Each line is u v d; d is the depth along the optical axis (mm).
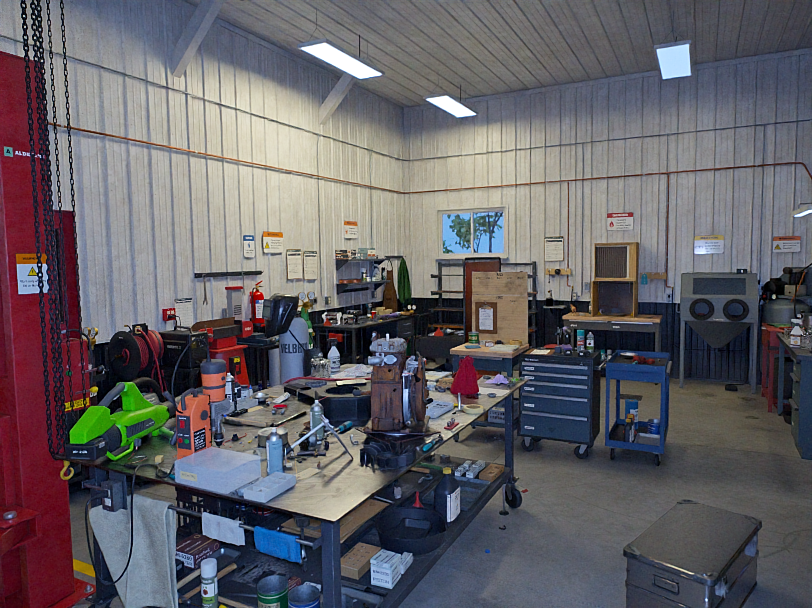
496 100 9065
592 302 8078
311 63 7513
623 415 6336
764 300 7390
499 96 9021
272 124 6856
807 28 6550
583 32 6600
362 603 2465
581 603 2932
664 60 6376
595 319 8030
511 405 3994
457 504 3230
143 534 2432
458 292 9328
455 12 6016
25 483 2832
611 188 8389
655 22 6355
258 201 6665
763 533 3633
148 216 5350
